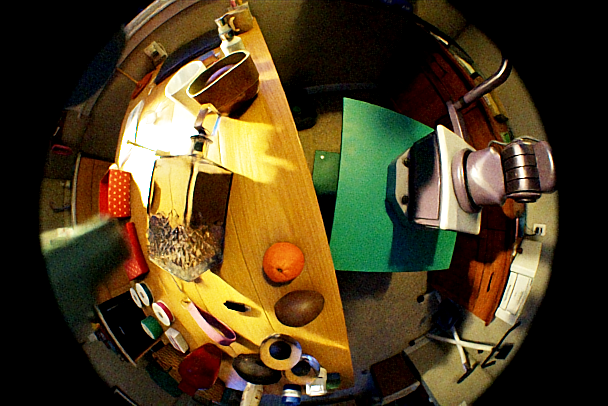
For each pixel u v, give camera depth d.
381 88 0.854
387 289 0.954
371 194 0.348
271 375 0.176
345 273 0.968
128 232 0.218
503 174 0.066
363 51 0.502
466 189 0.142
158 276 0.244
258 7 0.173
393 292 0.952
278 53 0.504
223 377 0.249
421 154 0.241
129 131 0.233
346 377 0.227
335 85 0.860
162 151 0.230
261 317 0.231
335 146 0.952
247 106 0.223
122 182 0.214
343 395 1.007
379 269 0.351
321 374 0.191
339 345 0.226
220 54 0.223
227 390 0.669
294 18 0.272
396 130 0.338
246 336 0.235
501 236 0.230
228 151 0.227
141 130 0.241
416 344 0.912
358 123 0.344
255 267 0.229
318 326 0.226
